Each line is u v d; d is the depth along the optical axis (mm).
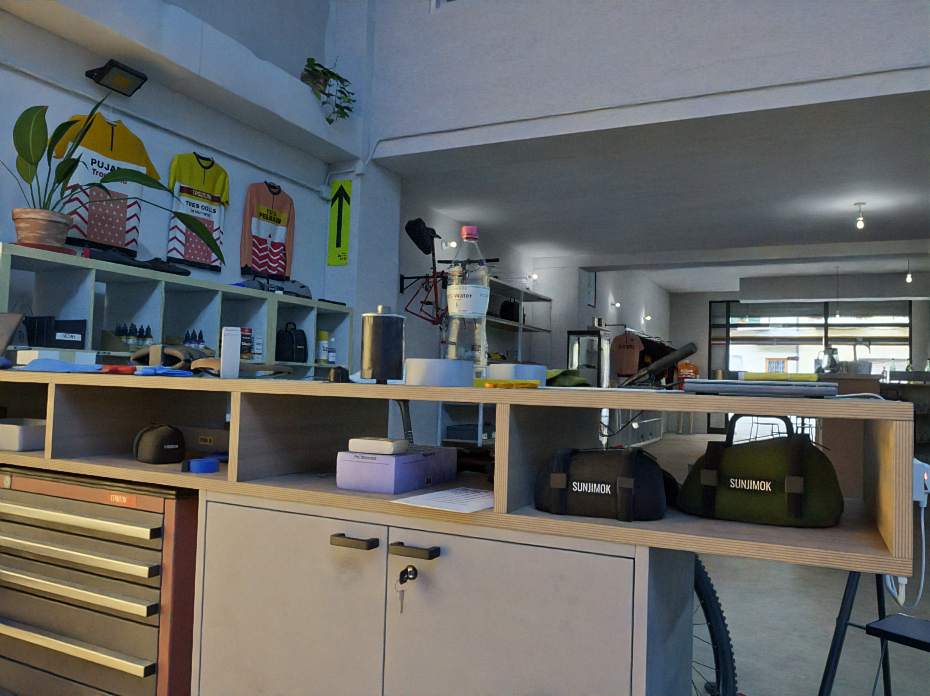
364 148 5046
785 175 5167
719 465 1088
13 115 3079
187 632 1418
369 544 1147
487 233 7537
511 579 1067
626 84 4315
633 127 4315
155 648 1398
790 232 7018
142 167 3648
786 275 13665
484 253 7588
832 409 890
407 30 5025
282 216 4631
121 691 1433
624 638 990
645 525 1014
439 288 6674
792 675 2517
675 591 1183
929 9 3637
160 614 1395
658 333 15478
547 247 8205
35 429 1672
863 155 4667
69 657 1506
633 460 1052
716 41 4098
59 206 3279
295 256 4806
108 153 3448
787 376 1175
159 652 1390
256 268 4417
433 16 4939
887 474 917
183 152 3935
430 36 4940
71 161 2889
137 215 3615
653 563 1011
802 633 2961
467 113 4777
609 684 995
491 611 1078
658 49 4242
